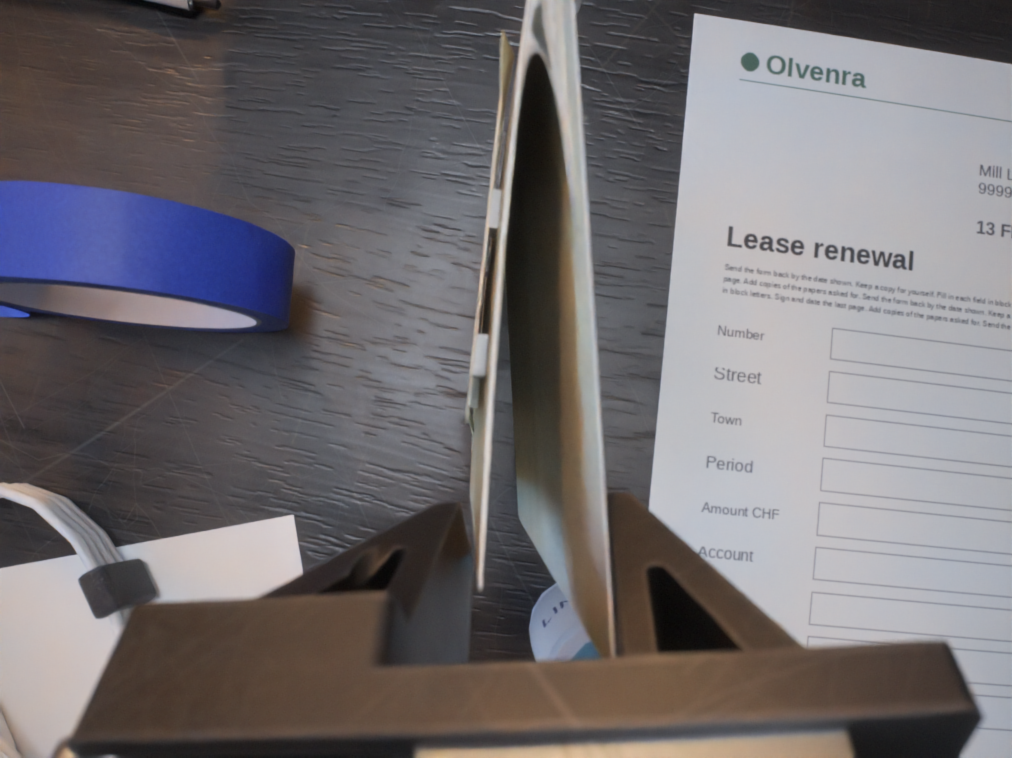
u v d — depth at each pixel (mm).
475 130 286
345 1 286
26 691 257
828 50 296
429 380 278
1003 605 284
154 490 269
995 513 287
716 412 283
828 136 294
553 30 114
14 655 258
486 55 288
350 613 79
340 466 273
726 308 286
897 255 292
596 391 103
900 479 285
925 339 290
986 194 297
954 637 282
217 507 270
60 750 75
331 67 284
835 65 296
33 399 268
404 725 68
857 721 64
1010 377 292
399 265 280
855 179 293
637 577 109
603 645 106
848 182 293
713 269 287
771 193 291
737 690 67
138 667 77
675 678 69
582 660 71
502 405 279
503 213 115
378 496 273
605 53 291
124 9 281
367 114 284
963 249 294
